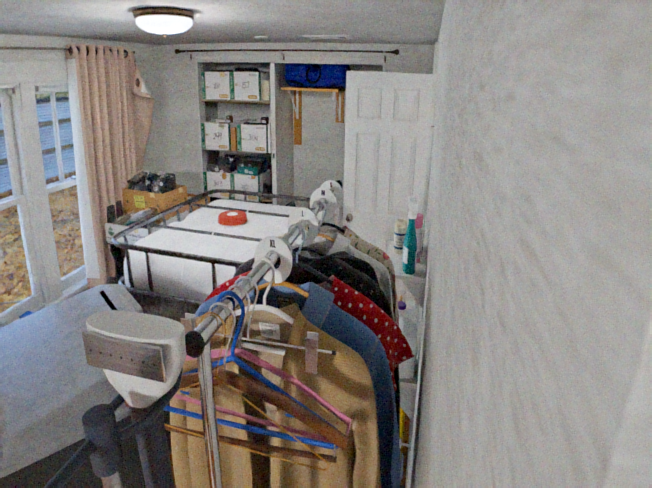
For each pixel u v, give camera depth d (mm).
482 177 301
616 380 80
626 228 82
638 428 75
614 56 90
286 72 3911
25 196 2664
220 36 3171
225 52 3771
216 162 4622
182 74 3924
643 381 72
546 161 144
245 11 1992
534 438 131
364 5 1766
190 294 2175
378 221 3663
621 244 83
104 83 3067
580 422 96
